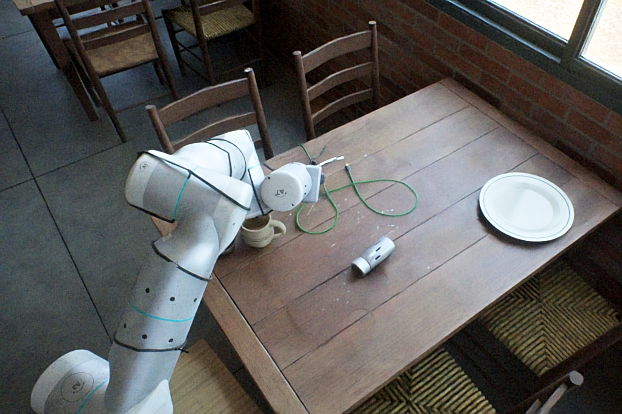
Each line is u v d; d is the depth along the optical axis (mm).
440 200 1530
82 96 2744
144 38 2648
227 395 1208
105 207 2456
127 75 3179
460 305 1293
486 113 1809
